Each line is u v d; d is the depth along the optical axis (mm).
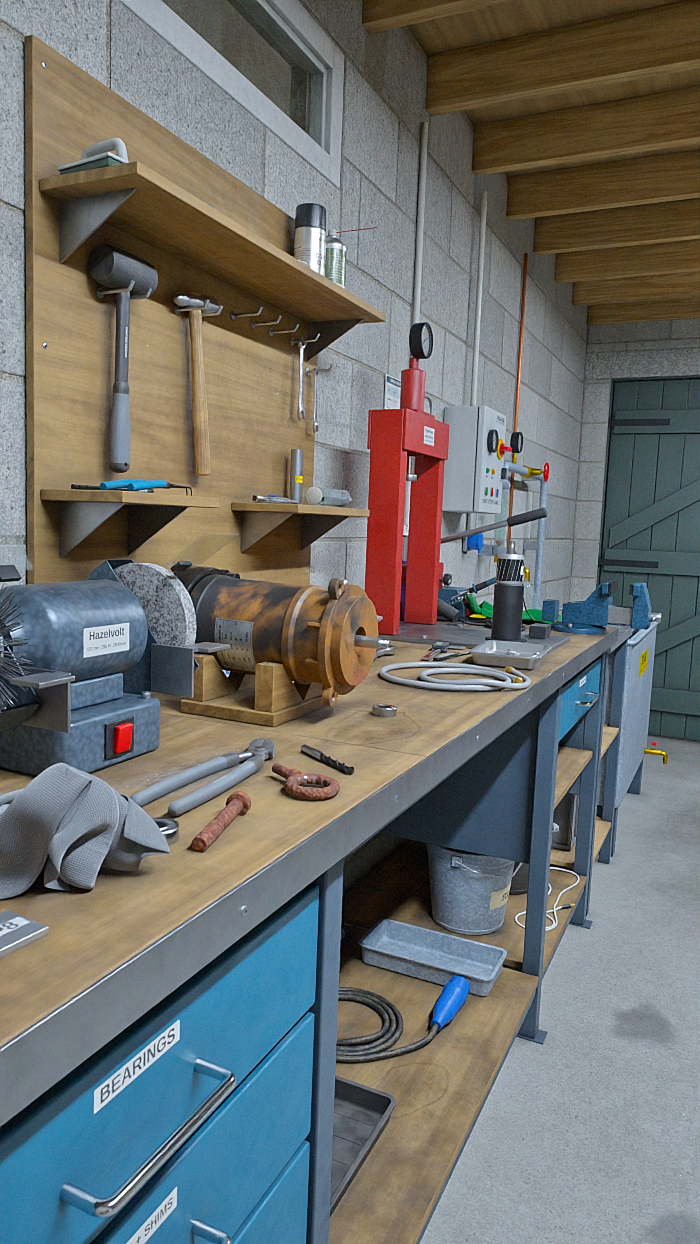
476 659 1636
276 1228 797
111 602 912
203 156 1461
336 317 1784
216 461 1574
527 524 3901
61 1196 517
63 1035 458
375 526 1937
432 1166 1326
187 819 745
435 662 1592
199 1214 669
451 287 2705
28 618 825
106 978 487
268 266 1444
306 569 1934
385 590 1940
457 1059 1595
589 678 2228
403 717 1173
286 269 1457
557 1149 1588
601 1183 1509
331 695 1093
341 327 1809
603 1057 1872
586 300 4327
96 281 1232
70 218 1172
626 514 4831
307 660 1079
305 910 795
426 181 2438
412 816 2049
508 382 3405
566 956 2311
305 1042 820
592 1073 1815
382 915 2171
